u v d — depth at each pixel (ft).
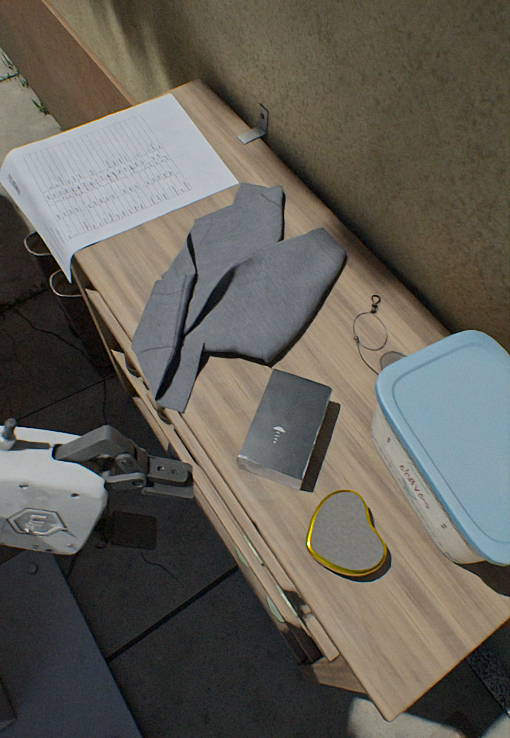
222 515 3.403
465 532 1.479
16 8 5.420
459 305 2.104
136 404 4.564
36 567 4.168
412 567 1.756
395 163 2.009
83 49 4.282
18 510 1.302
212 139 2.644
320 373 2.072
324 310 2.201
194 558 4.273
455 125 1.697
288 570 1.750
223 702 3.832
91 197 2.462
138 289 2.240
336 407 2.008
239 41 2.469
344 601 1.708
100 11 3.695
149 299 2.165
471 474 1.552
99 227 2.384
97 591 4.157
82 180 2.510
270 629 4.048
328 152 2.322
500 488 1.535
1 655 3.915
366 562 1.674
